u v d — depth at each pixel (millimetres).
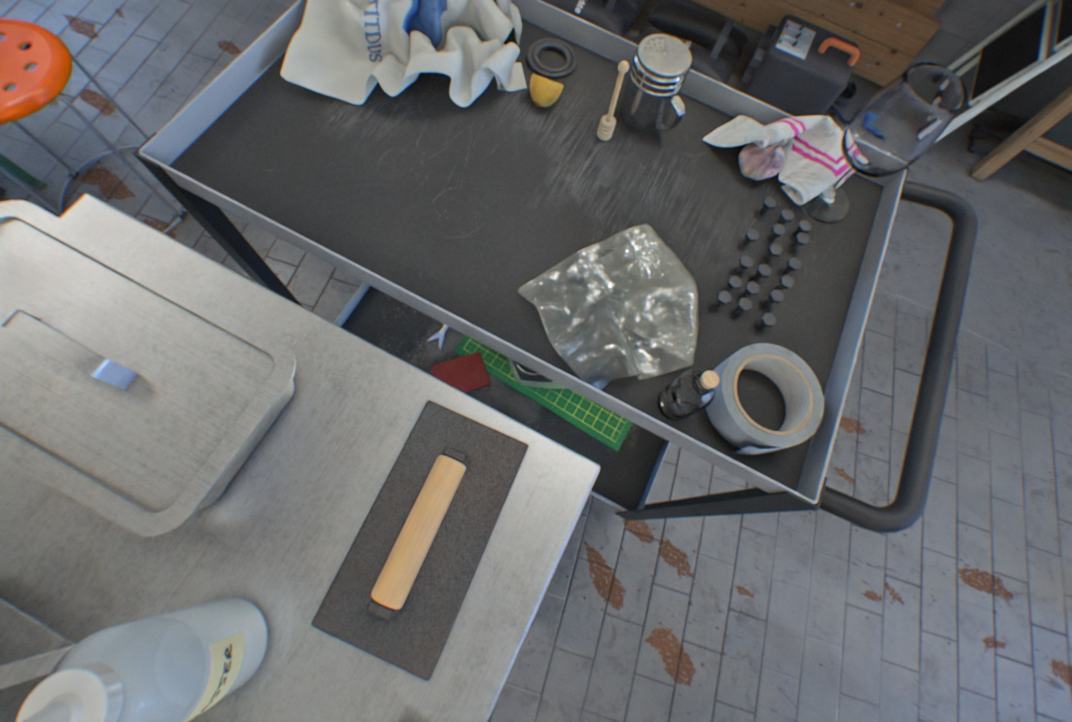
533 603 441
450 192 615
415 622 420
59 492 434
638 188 646
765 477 496
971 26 1822
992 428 1487
